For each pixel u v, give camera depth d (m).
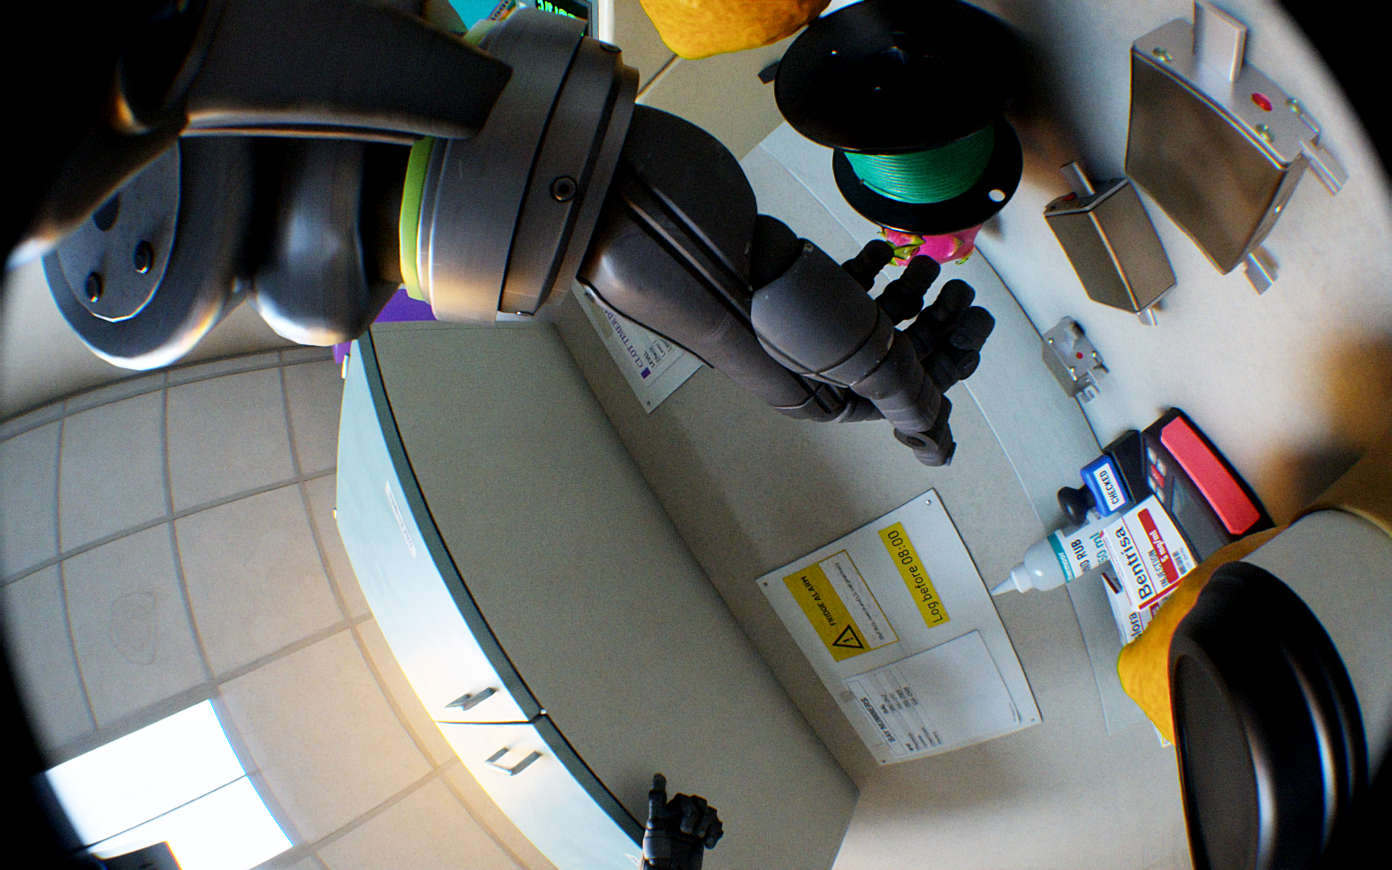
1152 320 0.106
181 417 0.669
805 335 0.077
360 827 0.626
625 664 0.424
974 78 0.081
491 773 0.501
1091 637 0.328
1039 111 0.097
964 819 0.461
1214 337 0.077
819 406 0.103
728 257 0.065
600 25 0.132
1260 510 0.072
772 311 0.074
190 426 0.701
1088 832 0.332
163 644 0.387
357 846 0.573
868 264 0.130
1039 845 0.386
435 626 0.388
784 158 0.394
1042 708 0.383
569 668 0.375
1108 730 0.315
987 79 0.078
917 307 0.135
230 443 0.847
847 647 0.509
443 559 0.341
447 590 0.330
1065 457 0.325
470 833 0.873
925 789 0.491
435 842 0.770
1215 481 0.097
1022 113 0.109
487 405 0.469
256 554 0.819
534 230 0.050
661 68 0.176
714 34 0.089
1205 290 0.070
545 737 0.316
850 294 0.075
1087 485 0.229
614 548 0.506
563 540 0.457
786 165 0.396
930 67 0.091
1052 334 0.233
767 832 0.398
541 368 0.574
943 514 0.417
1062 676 0.365
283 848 0.374
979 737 0.431
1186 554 0.165
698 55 0.105
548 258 0.055
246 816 0.343
